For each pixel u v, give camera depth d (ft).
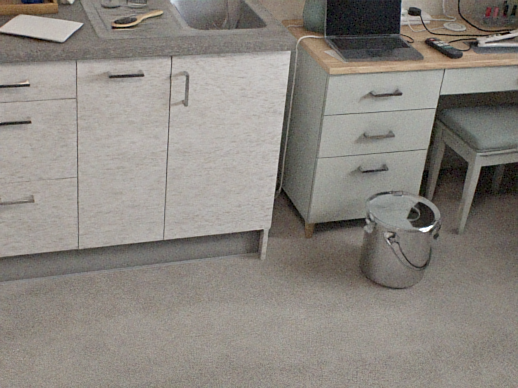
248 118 10.270
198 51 9.565
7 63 9.064
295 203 12.053
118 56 9.310
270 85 10.143
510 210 13.063
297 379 9.610
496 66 11.358
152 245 10.960
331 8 11.199
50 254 10.569
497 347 10.359
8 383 9.188
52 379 9.292
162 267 11.131
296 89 11.653
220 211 10.799
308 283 11.107
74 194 10.058
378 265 11.051
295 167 11.934
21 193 9.846
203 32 9.786
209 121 10.130
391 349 10.167
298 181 11.879
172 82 9.744
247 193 10.790
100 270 10.904
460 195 13.314
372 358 10.006
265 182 10.792
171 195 10.467
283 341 10.124
